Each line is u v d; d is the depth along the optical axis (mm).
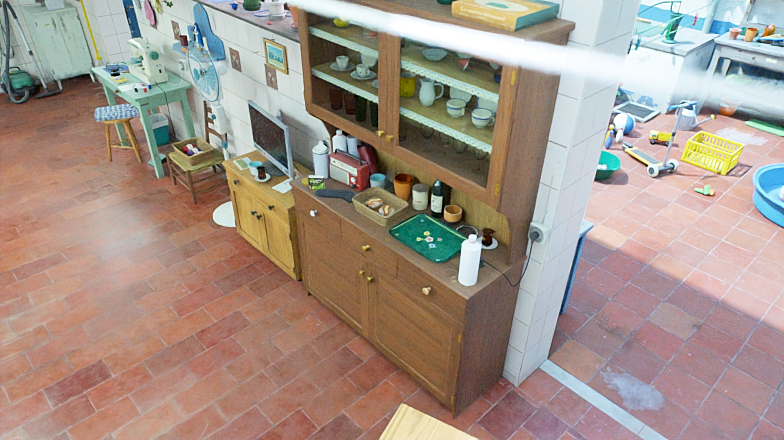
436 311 2565
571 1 1959
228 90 4218
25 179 4757
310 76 2801
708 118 5589
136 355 3186
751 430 2862
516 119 2005
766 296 3711
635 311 3565
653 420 2896
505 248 2633
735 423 2894
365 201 2926
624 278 3833
